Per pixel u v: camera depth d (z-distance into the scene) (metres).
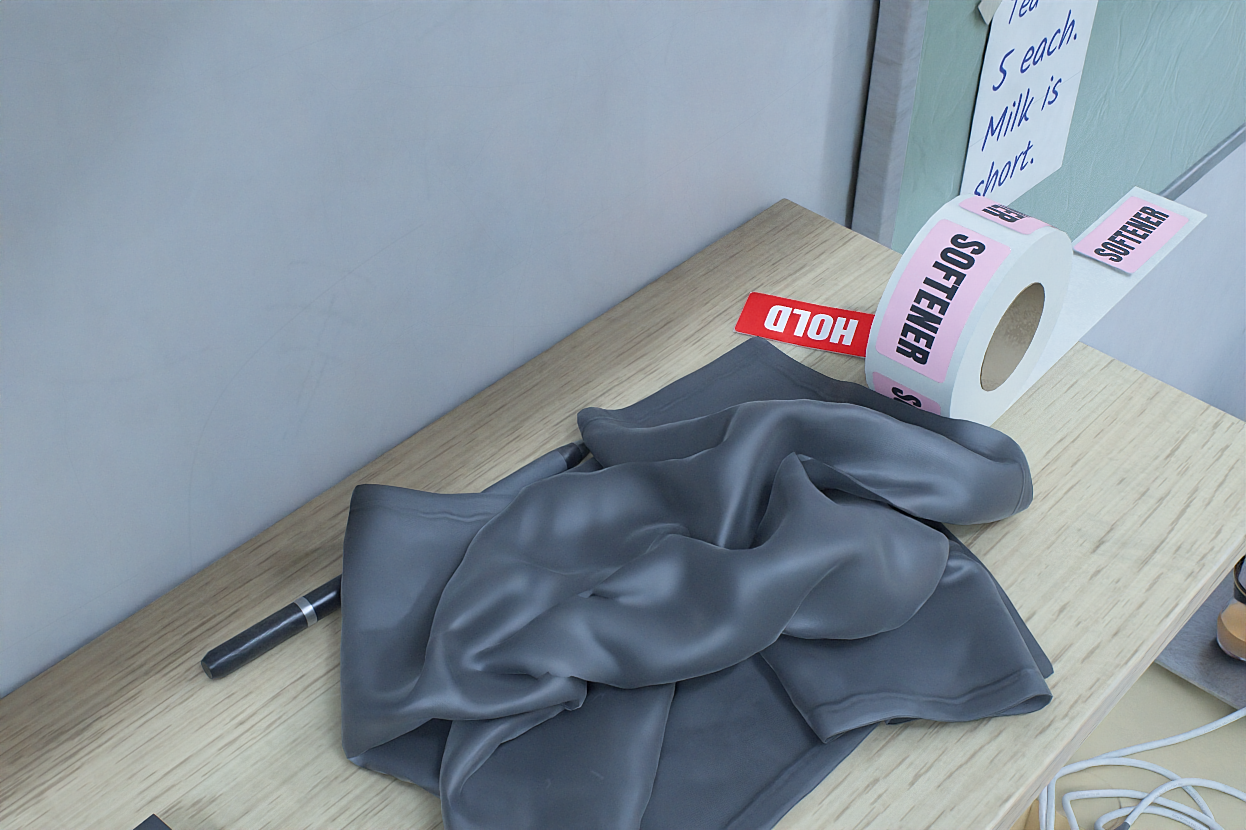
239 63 0.379
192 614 0.436
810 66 0.579
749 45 0.542
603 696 0.405
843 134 0.623
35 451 0.387
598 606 0.402
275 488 0.462
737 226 0.594
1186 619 0.454
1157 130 0.861
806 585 0.393
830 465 0.448
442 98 0.438
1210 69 0.881
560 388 0.513
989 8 0.630
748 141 0.571
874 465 0.447
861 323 0.540
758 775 0.393
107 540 0.420
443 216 0.462
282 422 0.451
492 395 0.510
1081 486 0.480
